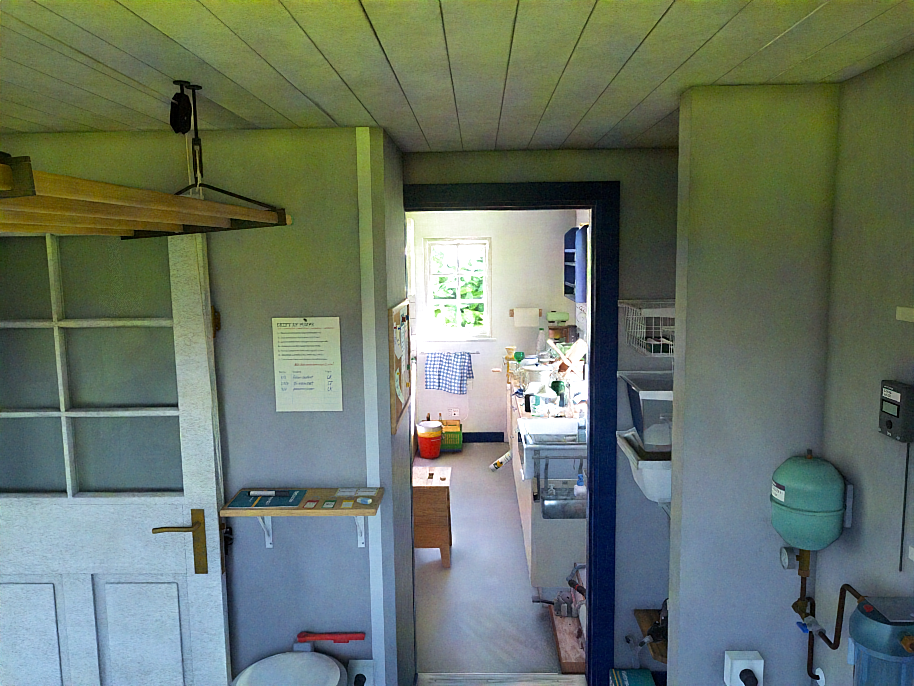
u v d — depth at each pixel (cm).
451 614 363.3
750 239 170.8
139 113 190.3
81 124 205.2
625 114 201.4
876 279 151.7
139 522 217.7
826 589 175.3
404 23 118.3
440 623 354.7
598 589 290.3
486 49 134.3
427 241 672.2
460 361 671.3
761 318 173.1
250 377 226.1
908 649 127.2
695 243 171.2
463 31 123.0
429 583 397.5
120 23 116.2
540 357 649.1
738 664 179.7
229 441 228.9
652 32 125.1
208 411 212.9
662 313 234.1
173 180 219.1
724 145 168.3
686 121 171.5
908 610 134.0
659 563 289.6
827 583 174.7
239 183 218.8
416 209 277.3
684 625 183.1
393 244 240.2
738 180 169.2
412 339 677.0
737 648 183.6
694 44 132.9
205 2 107.1
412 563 295.1
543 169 271.5
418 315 674.9
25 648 224.2
